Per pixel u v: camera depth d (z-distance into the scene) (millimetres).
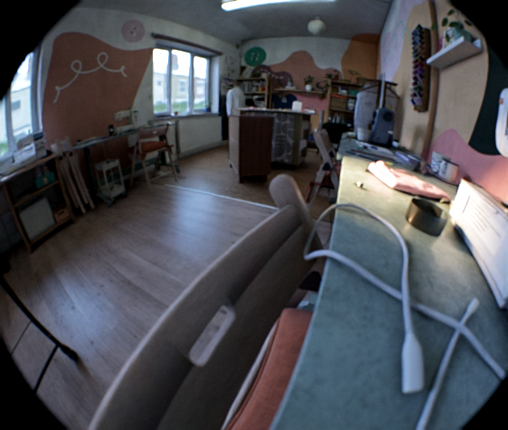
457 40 321
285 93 4287
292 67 3881
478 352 75
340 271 180
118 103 1954
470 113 503
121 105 2013
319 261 327
